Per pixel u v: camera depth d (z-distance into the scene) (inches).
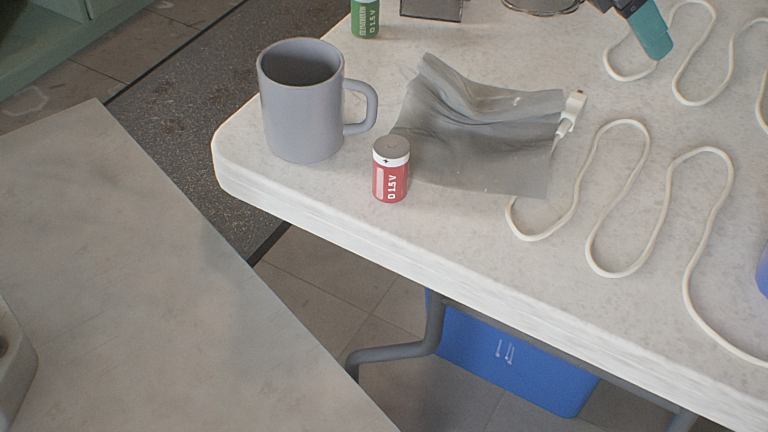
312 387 26.18
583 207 28.10
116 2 82.12
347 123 31.06
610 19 36.87
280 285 61.98
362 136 30.53
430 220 27.46
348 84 27.66
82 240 30.49
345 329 59.18
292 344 27.36
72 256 29.91
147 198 32.17
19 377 25.13
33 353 26.12
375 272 63.15
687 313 24.89
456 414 54.41
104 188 32.52
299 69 29.51
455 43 35.16
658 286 25.64
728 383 23.13
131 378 26.25
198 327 27.76
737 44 35.66
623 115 31.84
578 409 53.18
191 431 24.96
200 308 28.34
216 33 85.95
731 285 25.74
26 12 81.41
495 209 27.92
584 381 49.46
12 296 28.51
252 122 30.96
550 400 53.37
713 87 33.32
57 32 78.99
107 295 28.65
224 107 76.99
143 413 25.36
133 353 26.94
